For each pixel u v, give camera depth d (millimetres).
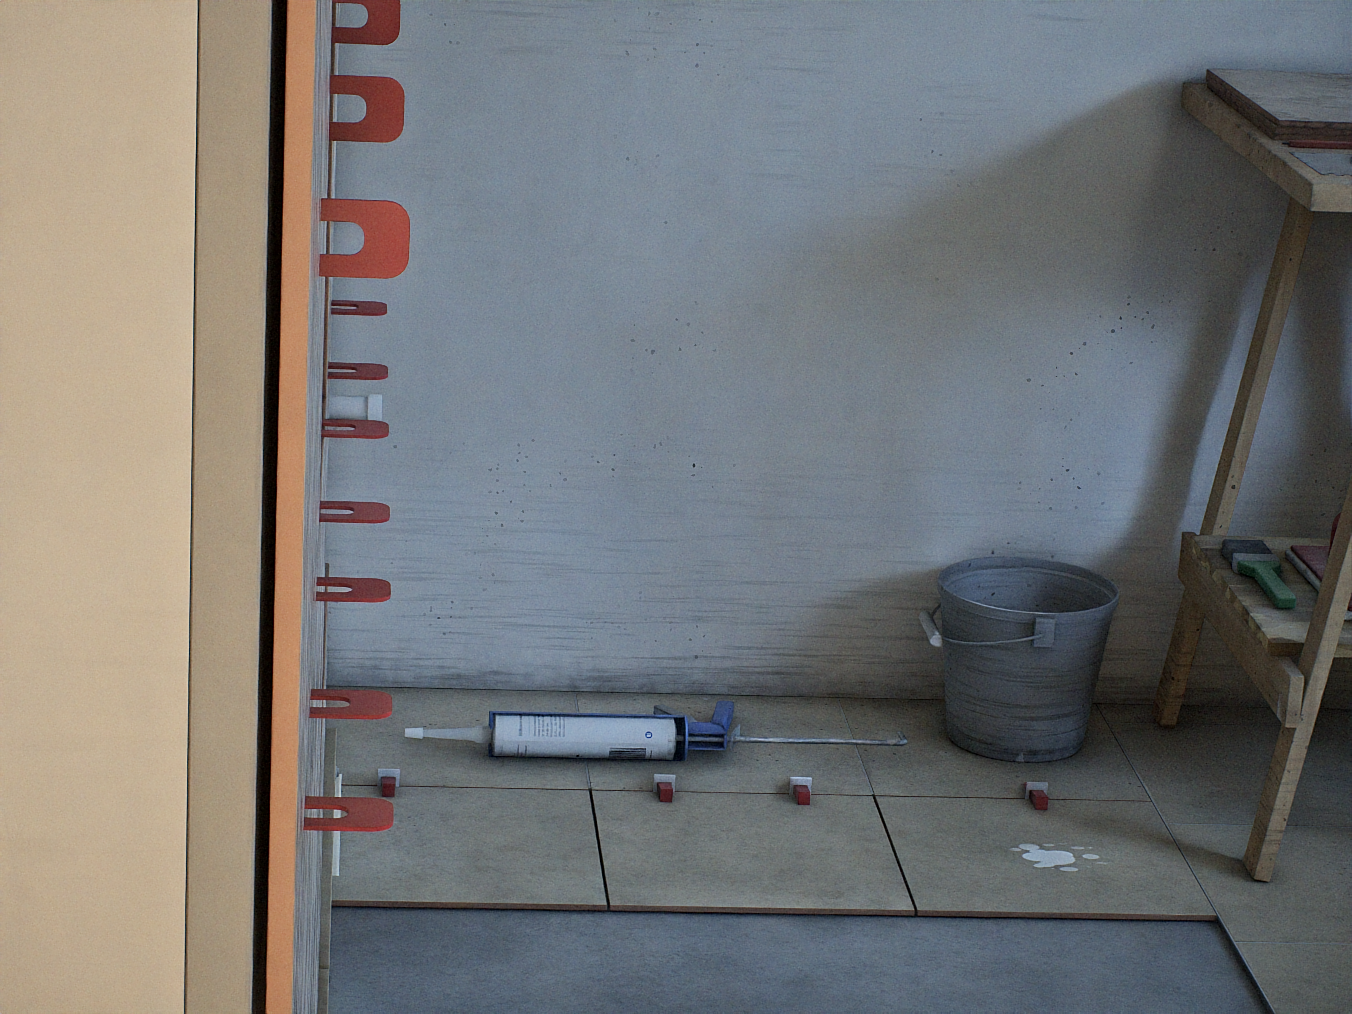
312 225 983
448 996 3448
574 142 4091
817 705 4296
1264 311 4156
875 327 4190
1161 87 4130
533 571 4246
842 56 4087
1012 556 4293
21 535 969
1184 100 4109
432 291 4131
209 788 996
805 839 3871
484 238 4117
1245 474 4286
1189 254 4195
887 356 4202
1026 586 4267
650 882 3729
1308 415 4270
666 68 4074
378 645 4258
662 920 3658
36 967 1008
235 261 951
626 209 4120
